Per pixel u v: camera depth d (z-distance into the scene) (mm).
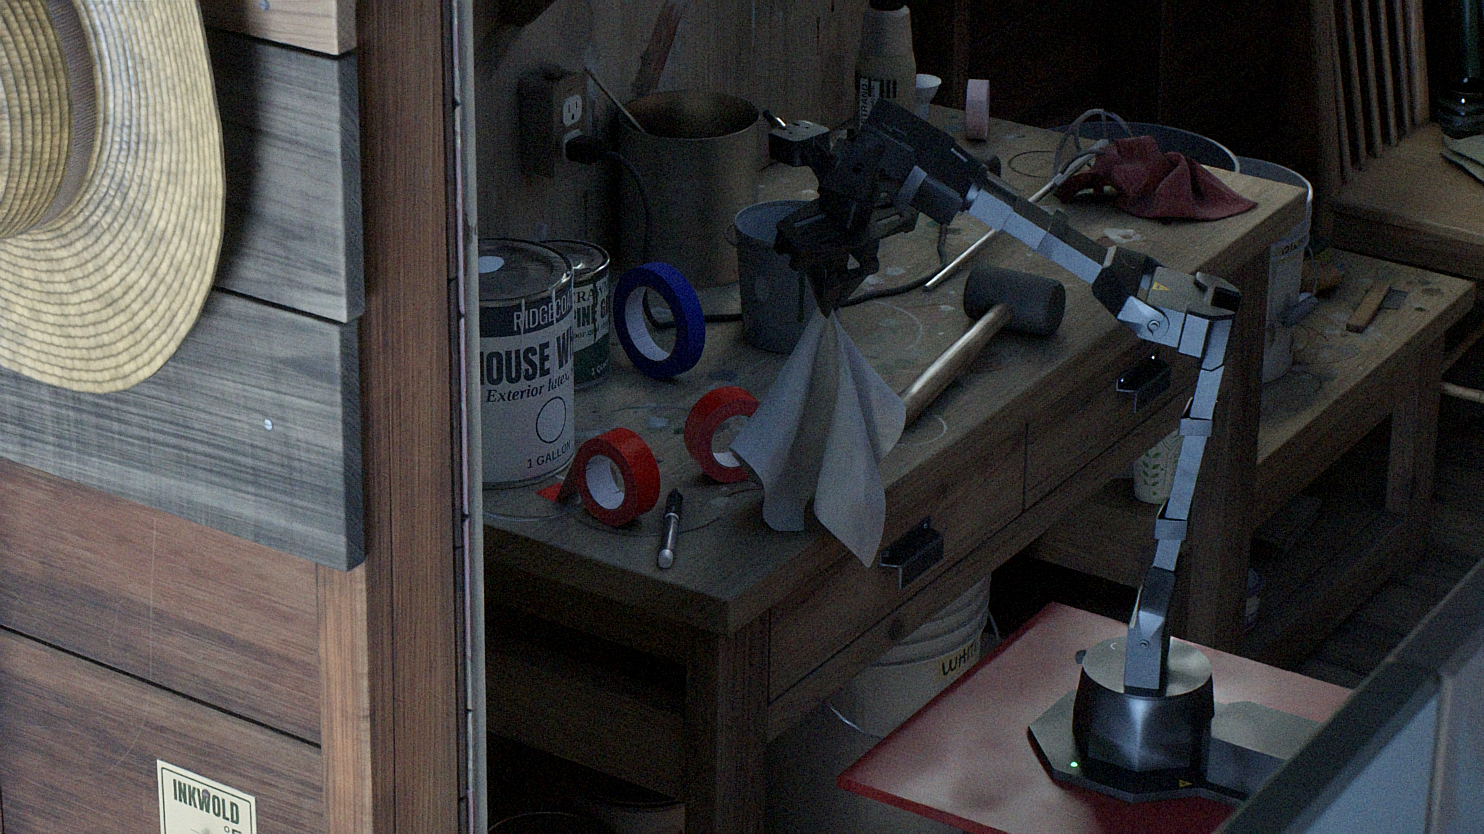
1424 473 5328
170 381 2200
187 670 2436
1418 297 5207
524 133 4030
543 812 4105
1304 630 5092
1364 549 5228
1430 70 6248
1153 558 3427
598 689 3676
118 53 2082
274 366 2138
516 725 3768
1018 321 3940
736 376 3907
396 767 2243
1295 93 5778
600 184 4179
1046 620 3747
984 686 3633
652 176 4096
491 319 3629
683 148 4066
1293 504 5309
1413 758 963
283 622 2360
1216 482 4367
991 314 3921
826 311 3507
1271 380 4979
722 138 4063
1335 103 5439
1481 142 5543
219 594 2392
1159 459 4640
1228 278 4238
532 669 3728
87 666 2504
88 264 2163
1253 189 4294
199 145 2050
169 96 2062
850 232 3433
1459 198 5440
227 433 2182
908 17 4333
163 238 2108
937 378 3806
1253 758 3377
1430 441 5319
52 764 2561
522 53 4008
